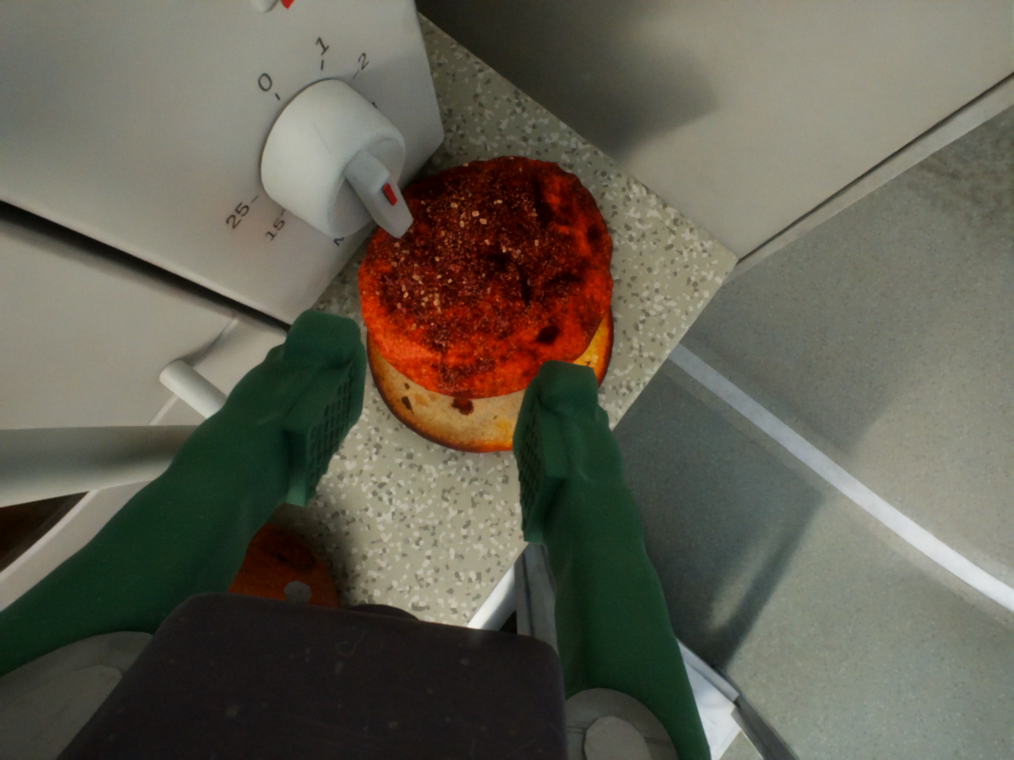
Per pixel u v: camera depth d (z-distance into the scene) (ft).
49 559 0.657
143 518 0.289
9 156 0.347
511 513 0.835
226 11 0.387
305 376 0.413
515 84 1.891
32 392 0.464
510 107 0.867
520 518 0.835
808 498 3.809
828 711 3.740
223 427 0.357
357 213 0.553
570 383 0.451
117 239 0.426
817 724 3.734
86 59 0.344
